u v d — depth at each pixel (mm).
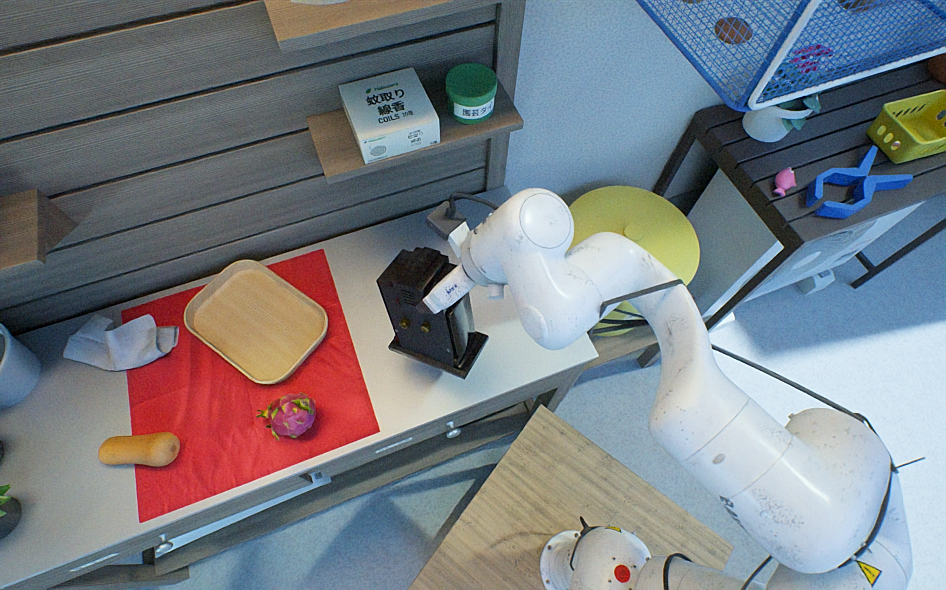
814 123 1324
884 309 1968
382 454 1059
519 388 1002
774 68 551
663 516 979
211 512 937
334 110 870
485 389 982
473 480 1658
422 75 879
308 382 983
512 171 1273
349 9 617
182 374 988
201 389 975
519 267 477
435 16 637
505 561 940
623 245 500
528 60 989
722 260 1608
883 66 641
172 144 810
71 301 1024
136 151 797
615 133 1301
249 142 862
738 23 664
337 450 925
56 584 958
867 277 1938
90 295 1030
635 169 1490
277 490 983
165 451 873
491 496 992
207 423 945
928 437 1740
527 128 1157
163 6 641
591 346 1026
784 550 388
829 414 441
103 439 930
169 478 899
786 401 1793
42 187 789
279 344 1014
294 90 811
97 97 705
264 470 907
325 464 936
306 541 1570
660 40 1078
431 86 900
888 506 437
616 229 1327
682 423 418
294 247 1144
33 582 886
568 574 770
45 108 692
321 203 1055
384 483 1465
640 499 992
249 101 797
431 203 1196
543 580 918
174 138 803
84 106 709
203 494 887
